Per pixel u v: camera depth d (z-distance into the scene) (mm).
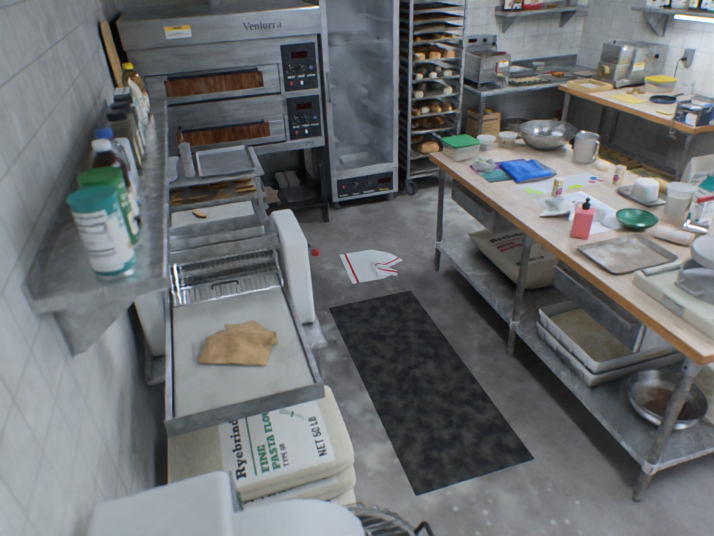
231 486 1185
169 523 1092
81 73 2180
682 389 1828
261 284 2084
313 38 3741
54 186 1490
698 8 4003
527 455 2405
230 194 3120
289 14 3470
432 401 2710
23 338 1071
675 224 2403
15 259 1112
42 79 1589
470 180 2955
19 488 927
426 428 2561
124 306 1330
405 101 5053
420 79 4428
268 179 4986
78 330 1326
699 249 1801
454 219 4511
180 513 1111
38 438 1046
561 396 2716
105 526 1093
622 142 5202
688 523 2105
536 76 5007
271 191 4669
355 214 4682
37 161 1386
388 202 4871
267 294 2138
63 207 1494
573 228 2315
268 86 3817
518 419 2598
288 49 3725
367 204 4853
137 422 1914
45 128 1517
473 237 3524
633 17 4789
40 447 1047
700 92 4300
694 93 4323
